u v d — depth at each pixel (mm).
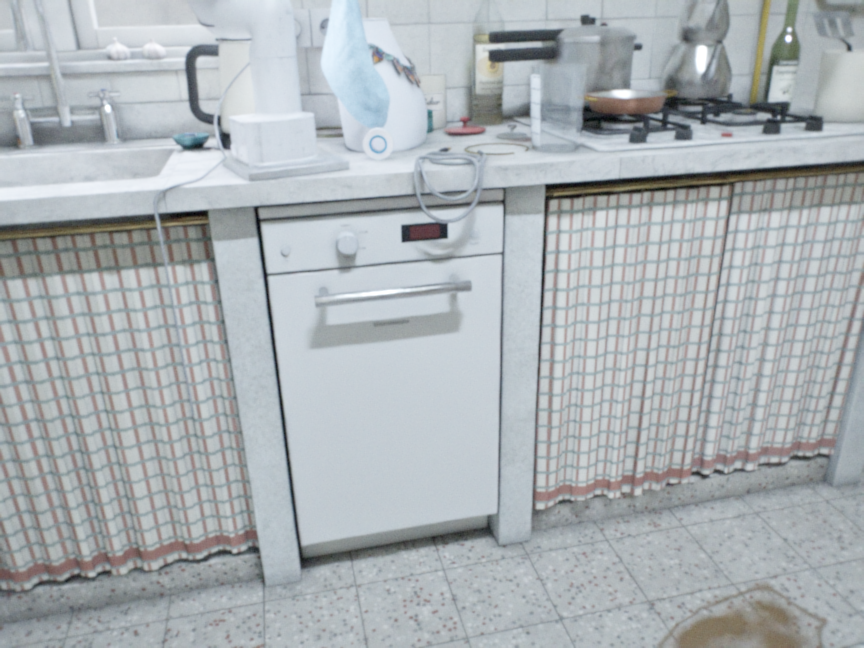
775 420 1750
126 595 1529
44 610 1498
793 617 1451
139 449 1400
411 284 1349
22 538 1422
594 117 1641
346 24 1327
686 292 1513
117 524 1458
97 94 1577
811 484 1858
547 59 1621
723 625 1437
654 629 1433
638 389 1591
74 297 1262
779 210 1505
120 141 1611
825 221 1544
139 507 1442
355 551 1667
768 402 1705
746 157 1368
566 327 1473
